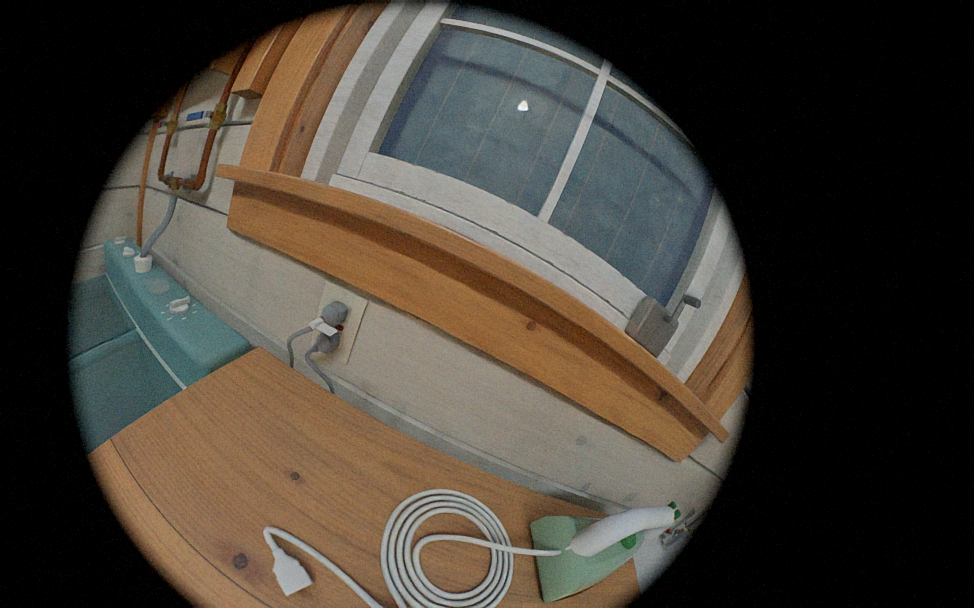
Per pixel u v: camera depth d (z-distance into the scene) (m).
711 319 0.205
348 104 0.259
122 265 0.305
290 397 0.308
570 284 0.308
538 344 0.260
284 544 0.155
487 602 0.151
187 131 0.283
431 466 0.304
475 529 0.237
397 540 0.198
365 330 0.337
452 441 0.372
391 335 0.328
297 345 0.386
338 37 0.169
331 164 0.325
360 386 0.378
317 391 0.339
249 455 0.213
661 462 0.270
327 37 0.160
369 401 0.385
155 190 0.381
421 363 0.331
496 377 0.308
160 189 0.366
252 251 0.344
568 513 0.289
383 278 0.284
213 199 0.329
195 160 0.307
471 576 0.181
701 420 0.186
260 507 0.174
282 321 0.377
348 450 0.278
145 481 0.122
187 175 0.326
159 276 0.348
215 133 0.248
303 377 0.350
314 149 0.295
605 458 0.303
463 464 0.326
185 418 0.201
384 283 0.286
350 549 0.176
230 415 0.239
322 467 0.244
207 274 0.400
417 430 0.380
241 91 0.196
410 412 0.369
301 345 0.383
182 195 0.349
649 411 0.239
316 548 0.165
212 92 0.235
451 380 0.328
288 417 0.280
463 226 0.324
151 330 0.300
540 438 0.323
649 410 0.239
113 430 0.265
